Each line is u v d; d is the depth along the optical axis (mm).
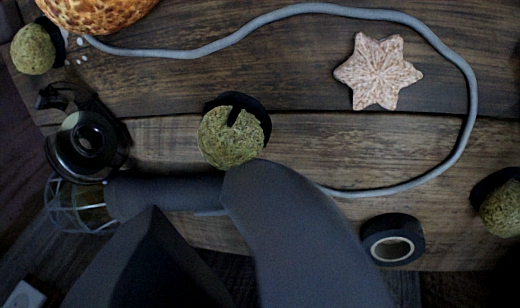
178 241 98
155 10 162
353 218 239
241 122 174
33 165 557
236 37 157
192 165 249
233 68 177
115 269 59
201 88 193
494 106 141
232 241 315
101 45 182
